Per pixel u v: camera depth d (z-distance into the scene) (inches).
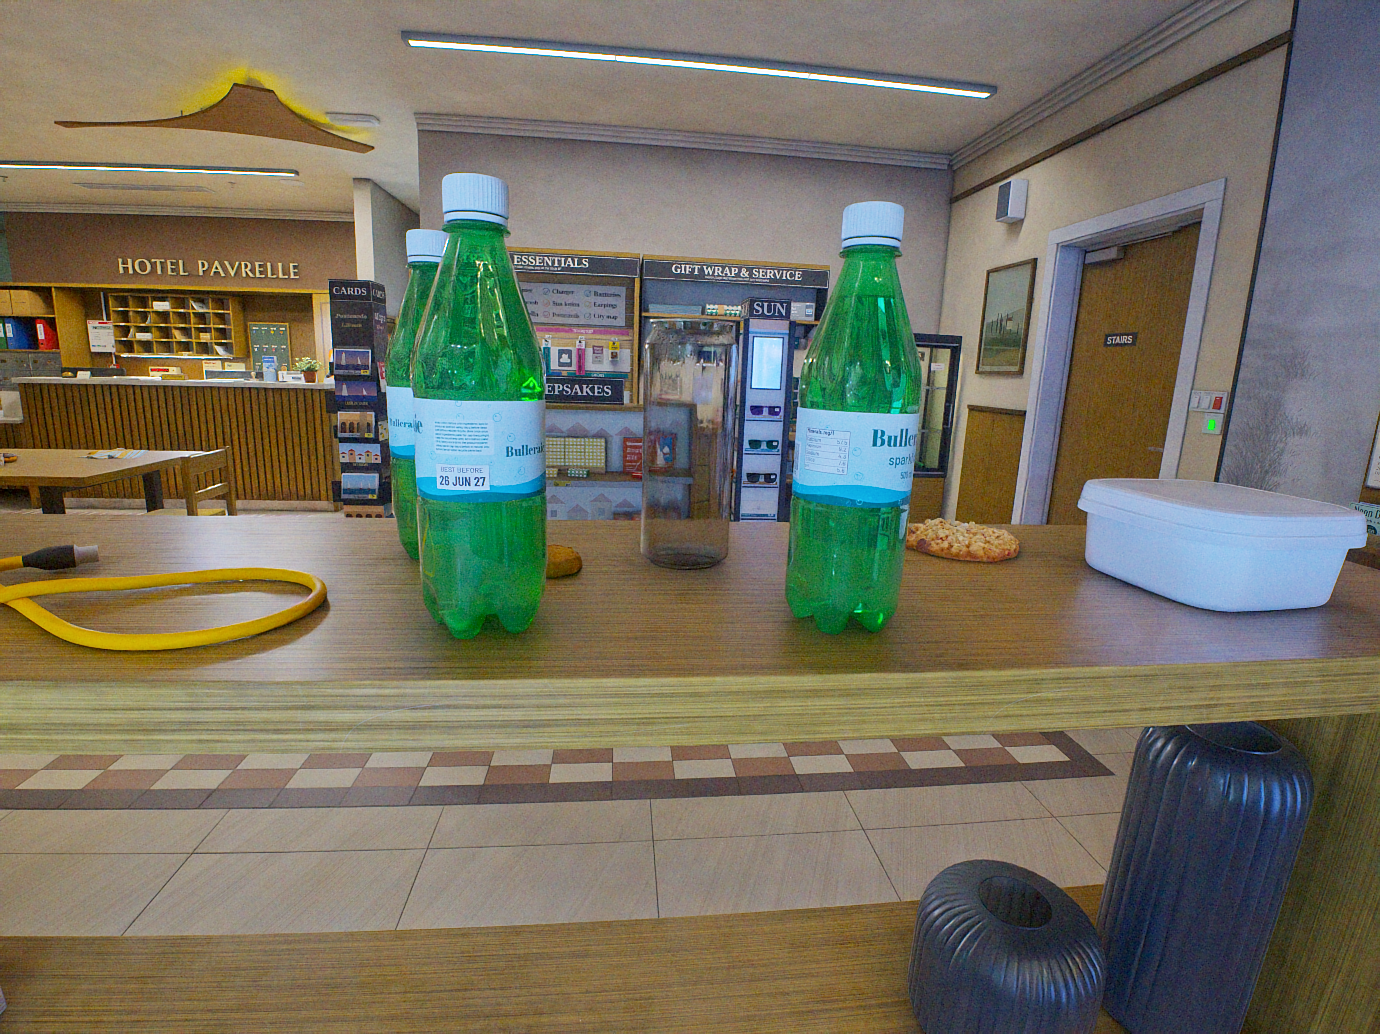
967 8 108.50
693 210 180.18
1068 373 146.54
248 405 208.30
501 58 133.97
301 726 11.20
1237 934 20.41
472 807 75.71
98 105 159.46
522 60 134.71
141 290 271.76
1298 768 19.96
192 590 15.06
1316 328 86.25
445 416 11.85
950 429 183.11
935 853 70.92
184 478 120.60
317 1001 23.13
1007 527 25.10
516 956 25.54
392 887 63.26
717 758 87.63
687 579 17.41
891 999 24.25
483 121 167.82
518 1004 23.53
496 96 153.68
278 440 211.71
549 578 17.05
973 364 175.81
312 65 137.99
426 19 118.57
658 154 176.06
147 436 207.12
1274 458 92.38
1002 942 20.96
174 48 129.56
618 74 140.25
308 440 213.30
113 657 11.53
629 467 114.02
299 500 216.51
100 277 275.26
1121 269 130.32
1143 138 116.49
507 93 151.81
